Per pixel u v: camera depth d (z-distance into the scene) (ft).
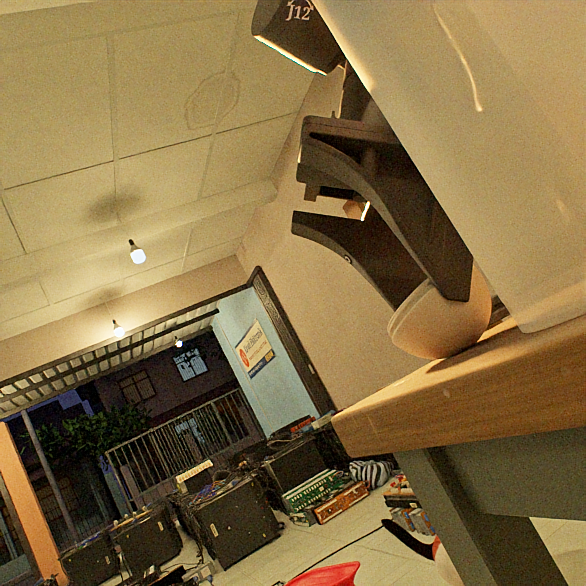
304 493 12.928
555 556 5.675
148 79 11.012
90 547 20.740
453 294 0.891
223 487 15.119
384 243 1.172
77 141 11.744
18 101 9.876
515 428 0.573
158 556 17.643
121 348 28.393
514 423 0.571
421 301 0.913
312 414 23.811
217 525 12.688
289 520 14.292
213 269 23.912
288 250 19.389
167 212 16.893
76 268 17.732
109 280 20.103
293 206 17.729
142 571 15.780
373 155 0.907
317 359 20.925
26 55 9.028
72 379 29.336
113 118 11.577
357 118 1.046
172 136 13.334
